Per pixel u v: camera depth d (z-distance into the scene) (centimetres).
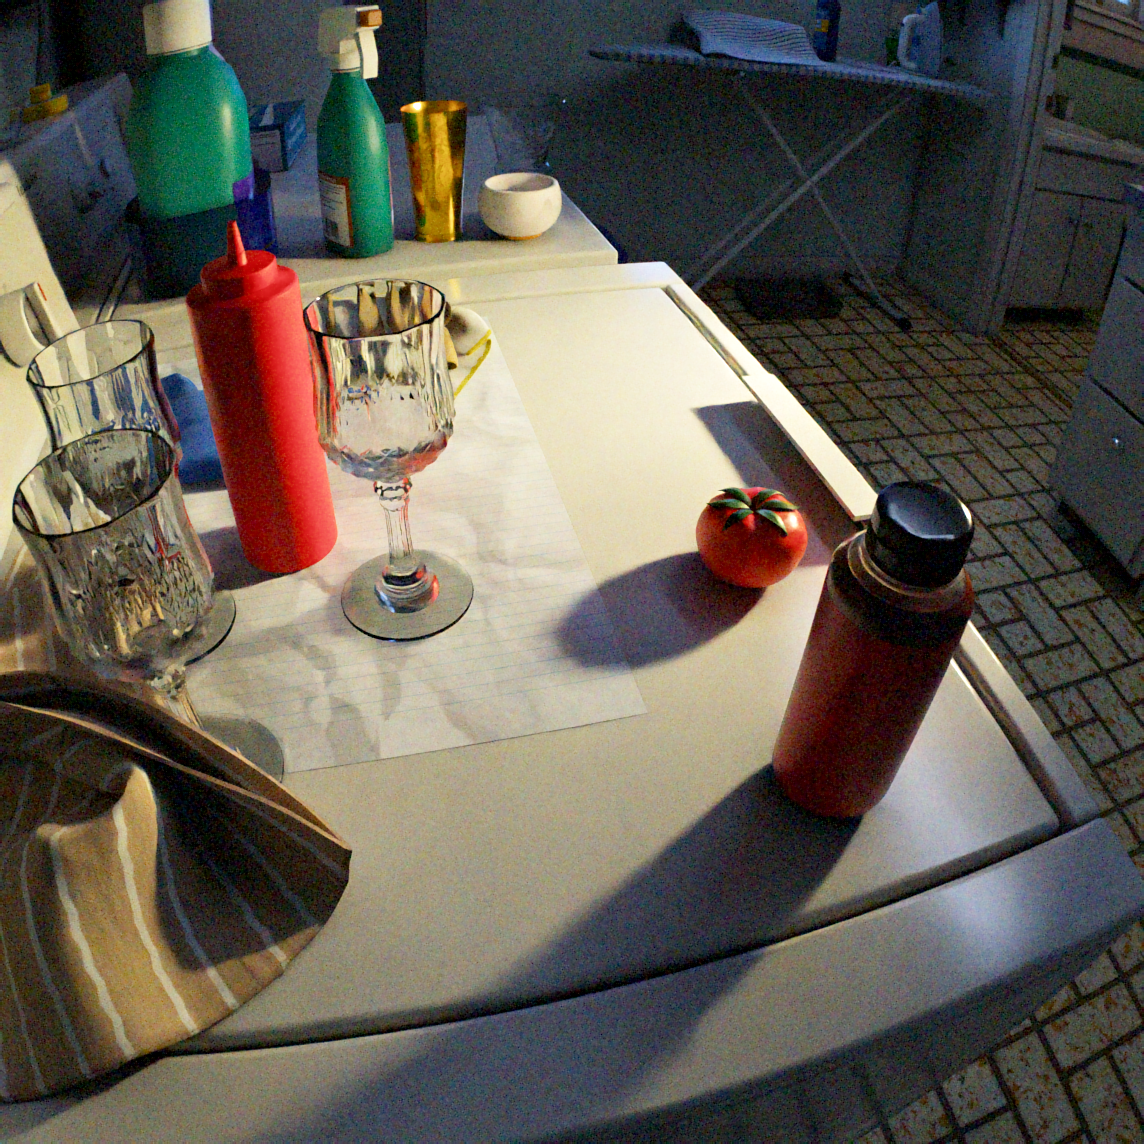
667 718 39.6
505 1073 27.2
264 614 43.9
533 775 37.2
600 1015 29.0
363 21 63.1
